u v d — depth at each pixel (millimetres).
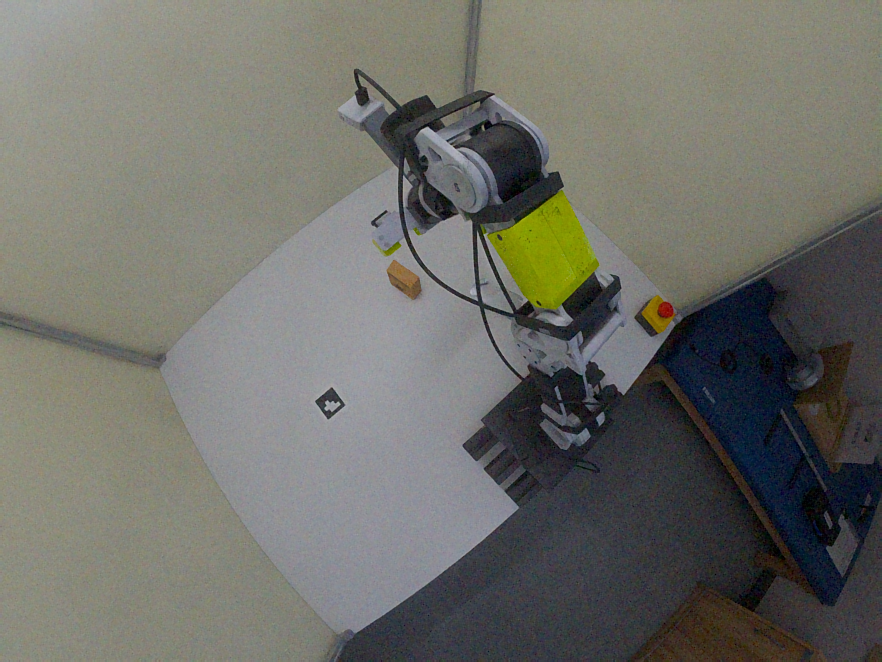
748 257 440
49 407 295
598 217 727
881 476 810
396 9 408
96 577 220
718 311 1036
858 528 752
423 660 1113
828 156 229
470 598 1209
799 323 935
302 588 534
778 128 265
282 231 707
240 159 473
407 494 595
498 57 568
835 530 714
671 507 1296
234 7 256
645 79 380
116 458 374
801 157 261
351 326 683
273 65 370
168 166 373
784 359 988
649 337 678
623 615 1151
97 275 386
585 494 1333
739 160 348
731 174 375
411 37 482
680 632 999
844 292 781
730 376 966
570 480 1353
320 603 526
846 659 501
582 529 1289
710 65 283
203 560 399
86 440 334
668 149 446
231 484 589
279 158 537
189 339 675
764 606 977
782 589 964
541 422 518
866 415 784
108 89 224
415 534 574
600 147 569
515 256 236
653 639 1082
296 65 397
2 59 118
